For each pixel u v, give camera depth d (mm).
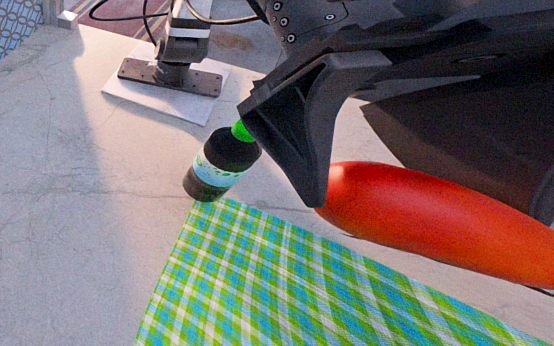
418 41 182
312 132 198
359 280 464
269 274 462
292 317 436
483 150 213
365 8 207
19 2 776
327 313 441
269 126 248
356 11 207
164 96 693
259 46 1921
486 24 173
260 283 455
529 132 204
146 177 577
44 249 504
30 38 872
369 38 180
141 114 674
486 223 193
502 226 193
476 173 217
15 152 627
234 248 486
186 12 568
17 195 567
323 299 449
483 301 470
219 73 731
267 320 432
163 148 616
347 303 449
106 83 729
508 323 462
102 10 2261
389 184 203
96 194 561
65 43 849
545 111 201
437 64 196
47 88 740
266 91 220
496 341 451
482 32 173
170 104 677
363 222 204
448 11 174
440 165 225
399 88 1649
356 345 430
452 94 218
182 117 653
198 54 603
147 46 808
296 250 481
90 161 605
